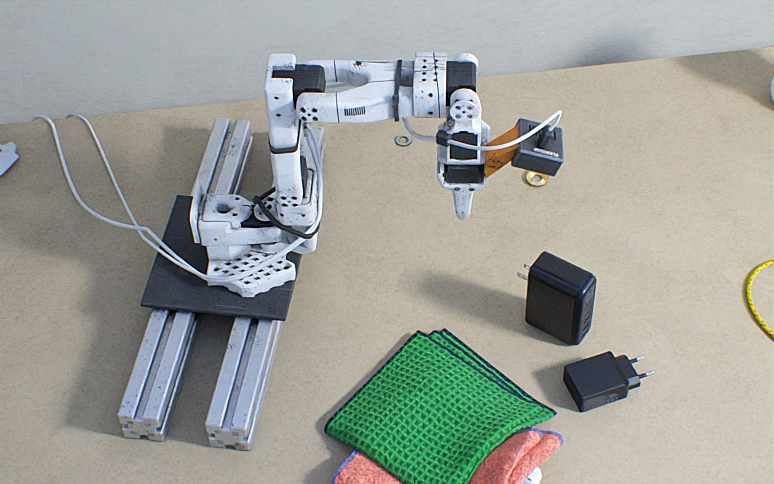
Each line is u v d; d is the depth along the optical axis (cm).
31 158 154.6
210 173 146.7
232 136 150.2
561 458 127.0
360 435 126.4
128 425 128.1
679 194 147.8
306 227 131.7
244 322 133.4
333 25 168.1
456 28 170.4
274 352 135.1
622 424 129.1
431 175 150.9
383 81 118.7
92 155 154.7
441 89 116.7
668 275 140.6
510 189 149.2
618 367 130.4
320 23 167.7
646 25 173.1
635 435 128.3
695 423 129.0
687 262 141.7
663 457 126.7
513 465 120.8
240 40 168.6
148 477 127.2
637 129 154.4
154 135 156.4
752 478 125.0
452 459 123.5
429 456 124.4
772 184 148.3
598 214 146.4
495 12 169.0
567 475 125.8
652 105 156.9
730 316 137.0
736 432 128.2
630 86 159.0
